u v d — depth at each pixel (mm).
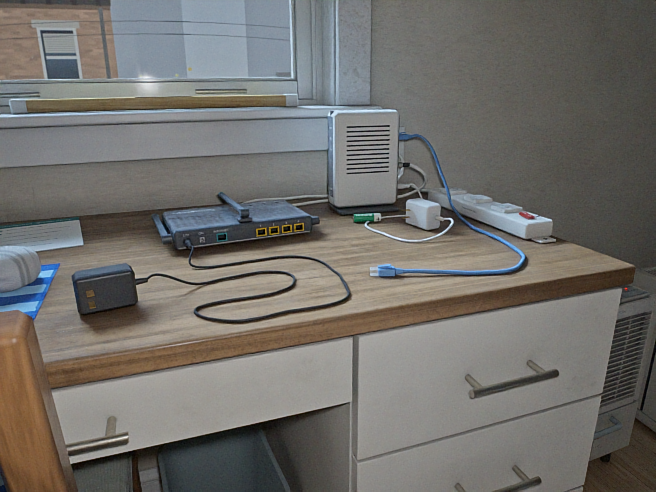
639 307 1161
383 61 1097
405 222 886
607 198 1447
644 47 1334
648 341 1215
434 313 568
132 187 995
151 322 514
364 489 617
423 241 770
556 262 679
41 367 283
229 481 1100
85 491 655
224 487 1098
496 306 597
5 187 918
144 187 1003
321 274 643
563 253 715
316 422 753
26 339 258
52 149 914
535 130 1289
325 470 736
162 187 1015
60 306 553
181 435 508
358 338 550
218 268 667
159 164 1000
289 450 974
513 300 604
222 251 737
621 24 1286
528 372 657
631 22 1296
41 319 522
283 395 536
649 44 1337
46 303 561
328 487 731
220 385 507
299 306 549
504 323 616
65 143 918
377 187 956
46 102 902
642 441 1423
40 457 284
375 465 612
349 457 621
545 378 618
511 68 1212
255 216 798
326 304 546
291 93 1133
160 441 502
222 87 1078
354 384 578
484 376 631
